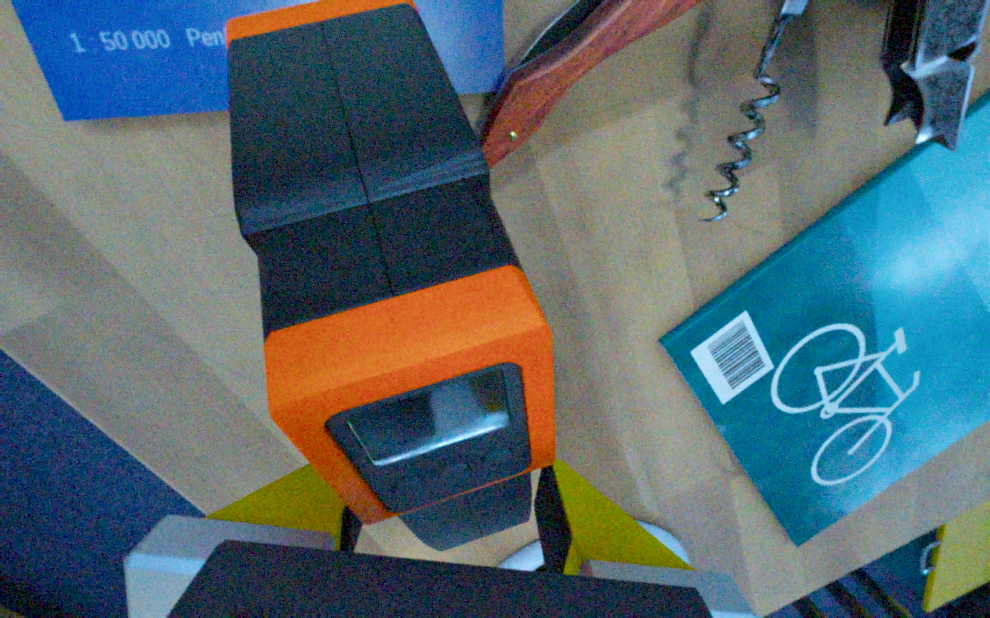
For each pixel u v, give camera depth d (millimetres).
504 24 131
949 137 122
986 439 302
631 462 229
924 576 1224
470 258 72
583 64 114
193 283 142
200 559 76
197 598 57
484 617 60
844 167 180
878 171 185
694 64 149
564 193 158
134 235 133
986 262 217
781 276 191
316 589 60
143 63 111
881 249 197
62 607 1110
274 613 56
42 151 119
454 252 73
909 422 262
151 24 108
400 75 87
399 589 62
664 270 182
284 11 98
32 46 105
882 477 283
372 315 69
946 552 1109
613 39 111
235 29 95
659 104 152
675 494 249
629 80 146
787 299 197
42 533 1008
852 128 173
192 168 129
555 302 176
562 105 144
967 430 281
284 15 97
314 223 77
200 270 141
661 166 162
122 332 144
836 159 178
